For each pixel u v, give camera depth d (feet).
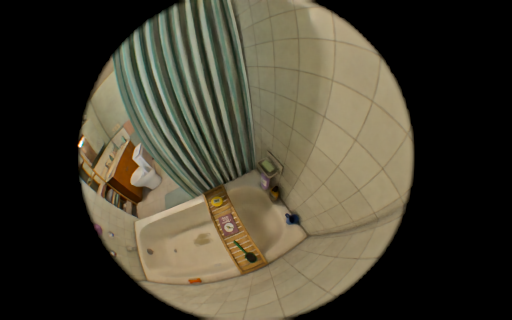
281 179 2.110
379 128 0.287
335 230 0.940
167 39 0.494
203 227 3.186
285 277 0.654
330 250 0.634
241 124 2.065
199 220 3.227
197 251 2.511
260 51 0.905
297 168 1.474
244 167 3.321
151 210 3.868
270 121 1.601
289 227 2.029
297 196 1.756
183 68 0.953
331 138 0.770
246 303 0.307
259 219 3.231
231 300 0.393
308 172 1.271
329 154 0.857
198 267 1.979
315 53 0.441
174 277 1.016
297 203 1.842
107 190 2.059
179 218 2.701
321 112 0.755
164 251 2.140
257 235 2.908
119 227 1.055
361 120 0.419
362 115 0.395
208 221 3.333
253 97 1.685
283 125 1.365
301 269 0.656
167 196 4.470
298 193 1.690
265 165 2.010
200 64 1.028
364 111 0.365
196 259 2.268
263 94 1.405
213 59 1.057
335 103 0.578
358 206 0.577
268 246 2.079
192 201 2.709
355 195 0.619
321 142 0.905
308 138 1.057
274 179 2.446
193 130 1.641
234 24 0.714
